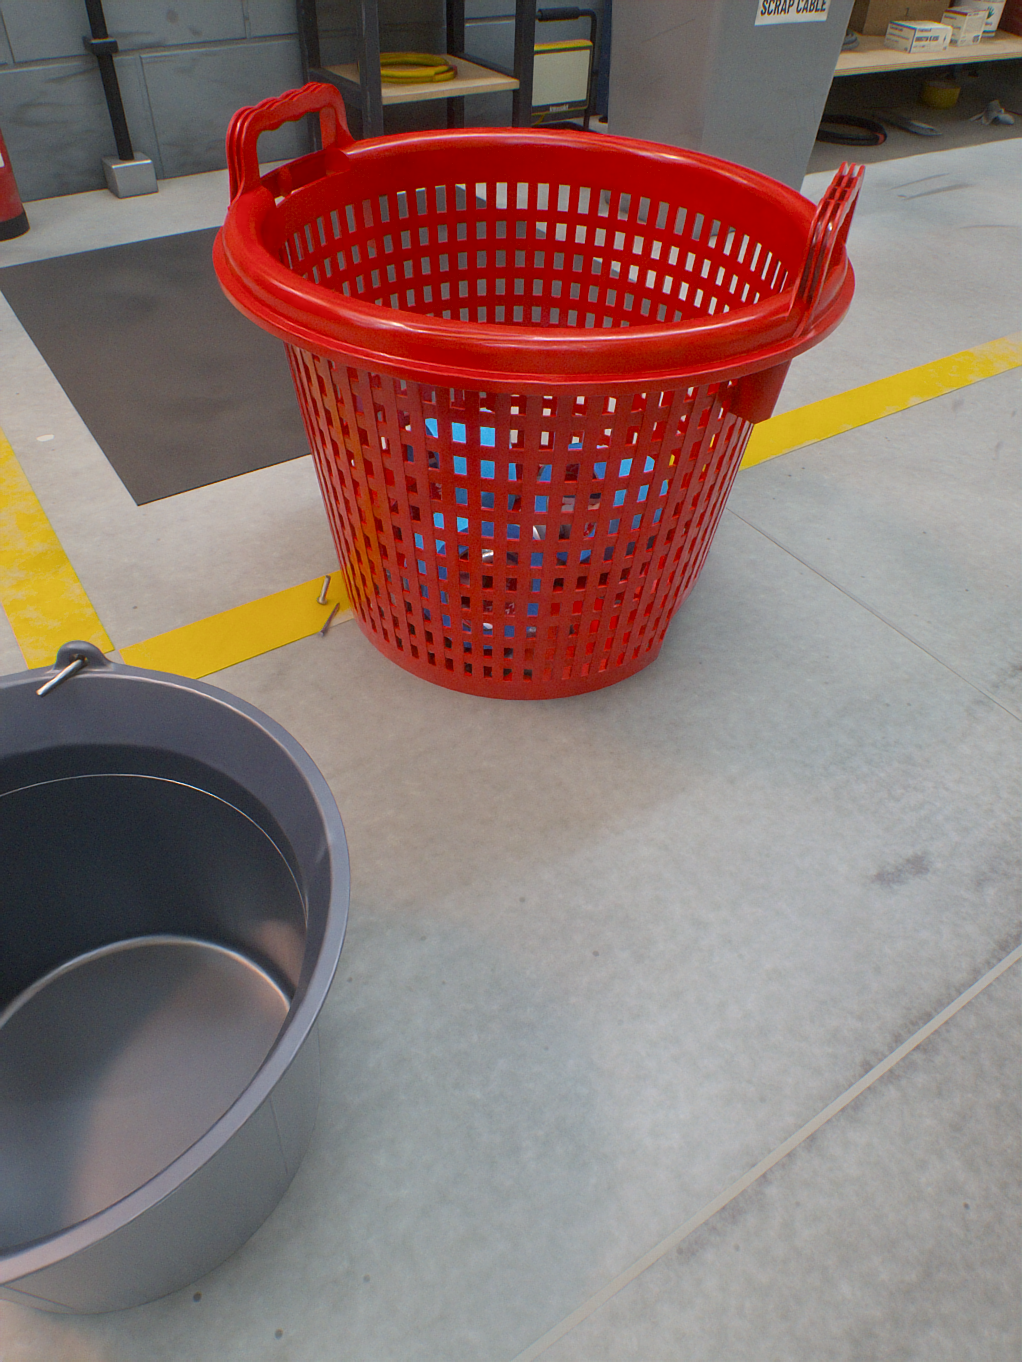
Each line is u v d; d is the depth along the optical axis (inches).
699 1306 19.64
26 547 37.73
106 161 67.78
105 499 40.39
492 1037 23.83
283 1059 14.30
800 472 43.86
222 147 72.96
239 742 19.72
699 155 31.88
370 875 27.20
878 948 26.00
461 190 71.39
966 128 93.41
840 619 36.23
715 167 31.35
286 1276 19.79
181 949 25.13
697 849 28.24
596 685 32.74
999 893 27.42
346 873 16.77
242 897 23.31
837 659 34.57
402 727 31.40
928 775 30.65
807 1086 23.15
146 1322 19.05
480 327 21.14
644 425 24.19
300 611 35.43
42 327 51.89
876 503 42.21
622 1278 19.98
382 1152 21.72
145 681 20.10
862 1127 22.46
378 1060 23.30
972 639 35.66
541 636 29.93
